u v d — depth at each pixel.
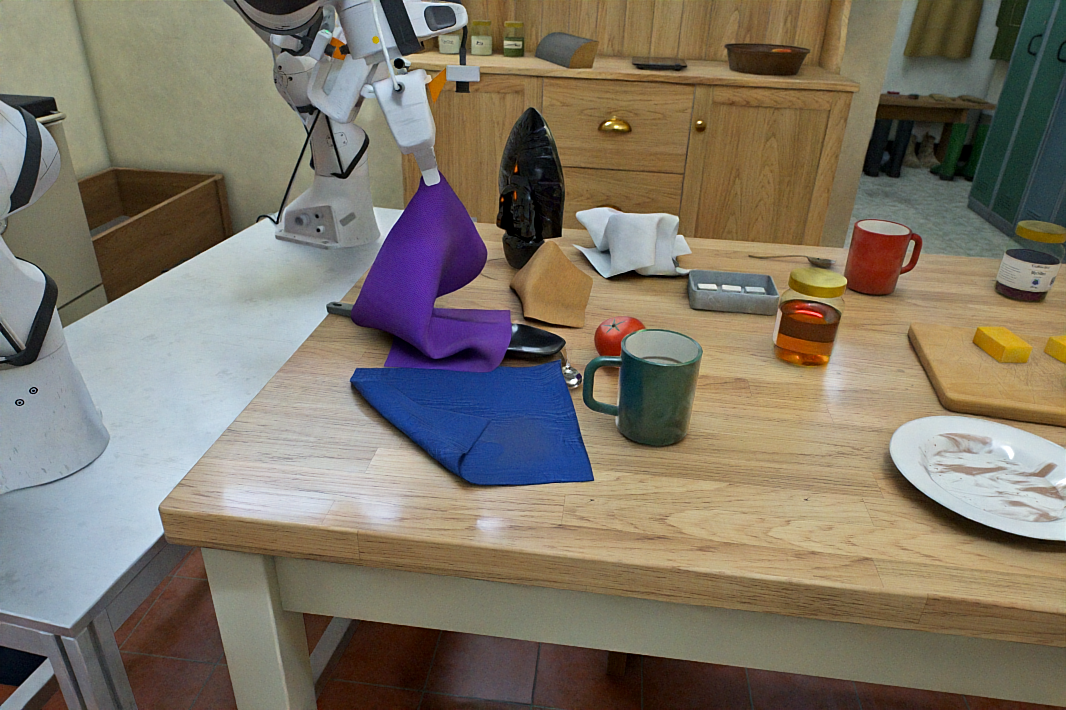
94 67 2.893
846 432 0.787
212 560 0.693
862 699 1.389
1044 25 3.727
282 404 0.800
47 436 0.838
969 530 0.653
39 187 0.802
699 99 2.258
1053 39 3.637
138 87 2.908
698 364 0.723
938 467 0.727
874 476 0.719
